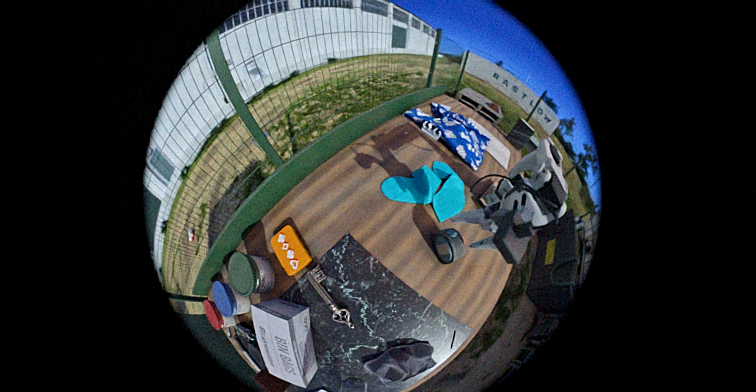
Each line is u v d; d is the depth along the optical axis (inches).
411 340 6.42
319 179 13.47
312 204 12.19
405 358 4.82
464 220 6.79
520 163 6.27
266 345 3.13
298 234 10.84
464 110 22.46
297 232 10.92
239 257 6.58
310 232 10.97
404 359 4.73
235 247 9.30
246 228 9.93
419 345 5.96
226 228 7.58
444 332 6.42
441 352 5.20
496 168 14.57
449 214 11.50
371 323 7.44
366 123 15.27
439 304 7.93
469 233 10.67
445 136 14.87
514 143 17.49
